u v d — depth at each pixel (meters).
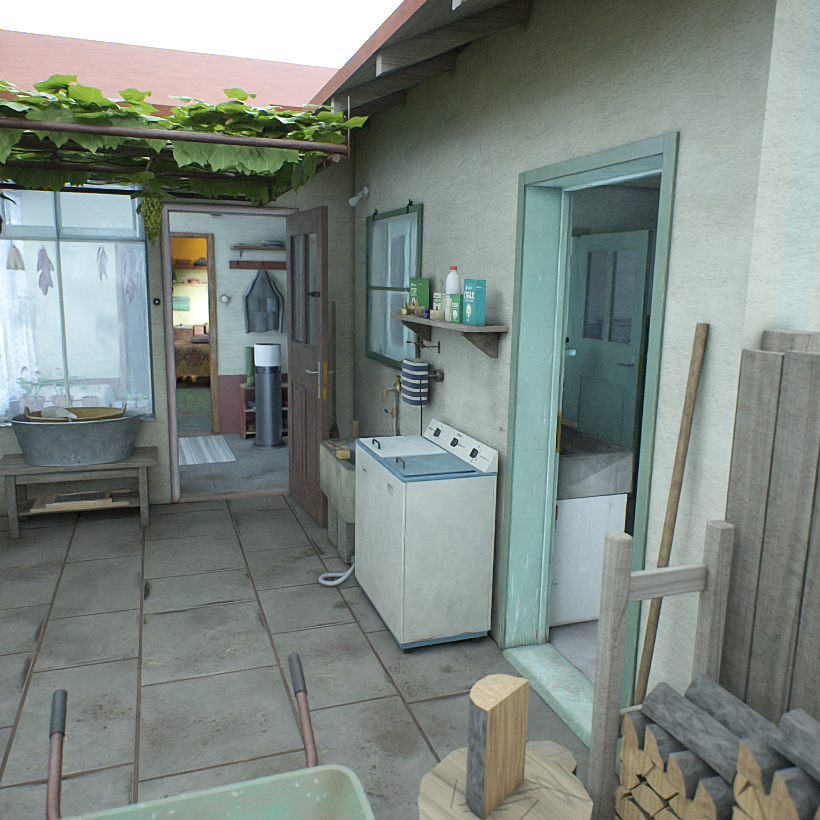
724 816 1.481
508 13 2.699
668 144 2.012
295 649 3.132
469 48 3.238
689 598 2.027
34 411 4.617
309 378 4.688
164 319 4.859
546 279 2.900
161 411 4.968
